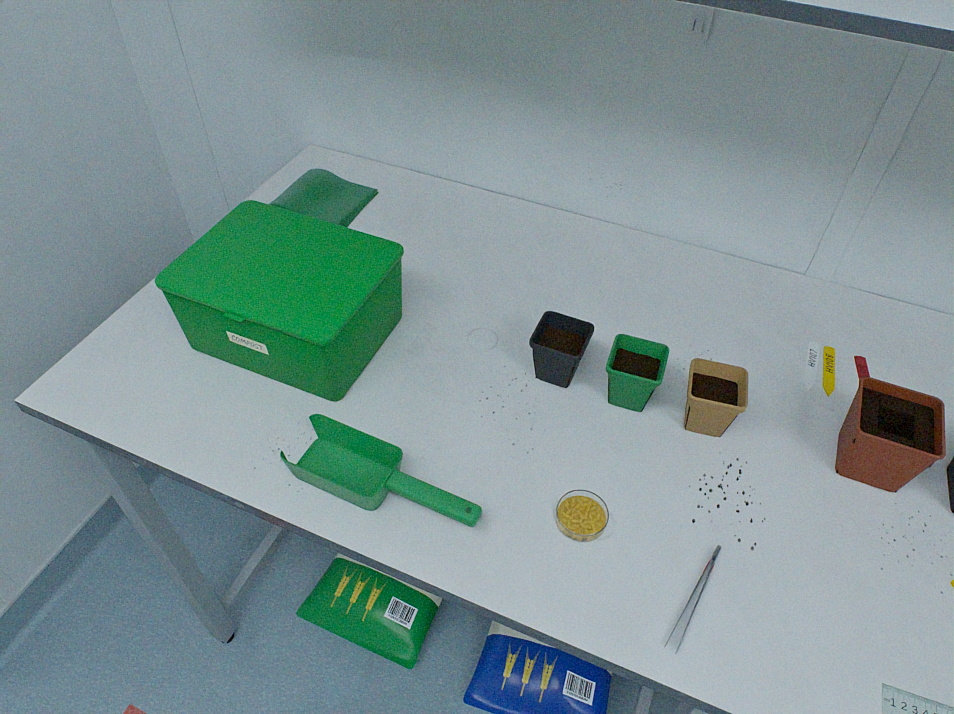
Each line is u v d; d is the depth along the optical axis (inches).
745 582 29.25
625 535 30.67
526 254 43.85
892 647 27.45
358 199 47.28
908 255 39.51
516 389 36.29
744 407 31.84
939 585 29.26
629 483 32.50
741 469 33.13
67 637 61.80
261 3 45.72
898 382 37.07
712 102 38.21
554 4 38.08
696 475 32.86
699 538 30.62
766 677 26.62
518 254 43.84
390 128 48.46
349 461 32.97
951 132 34.32
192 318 35.09
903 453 29.97
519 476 32.66
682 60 37.34
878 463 31.10
